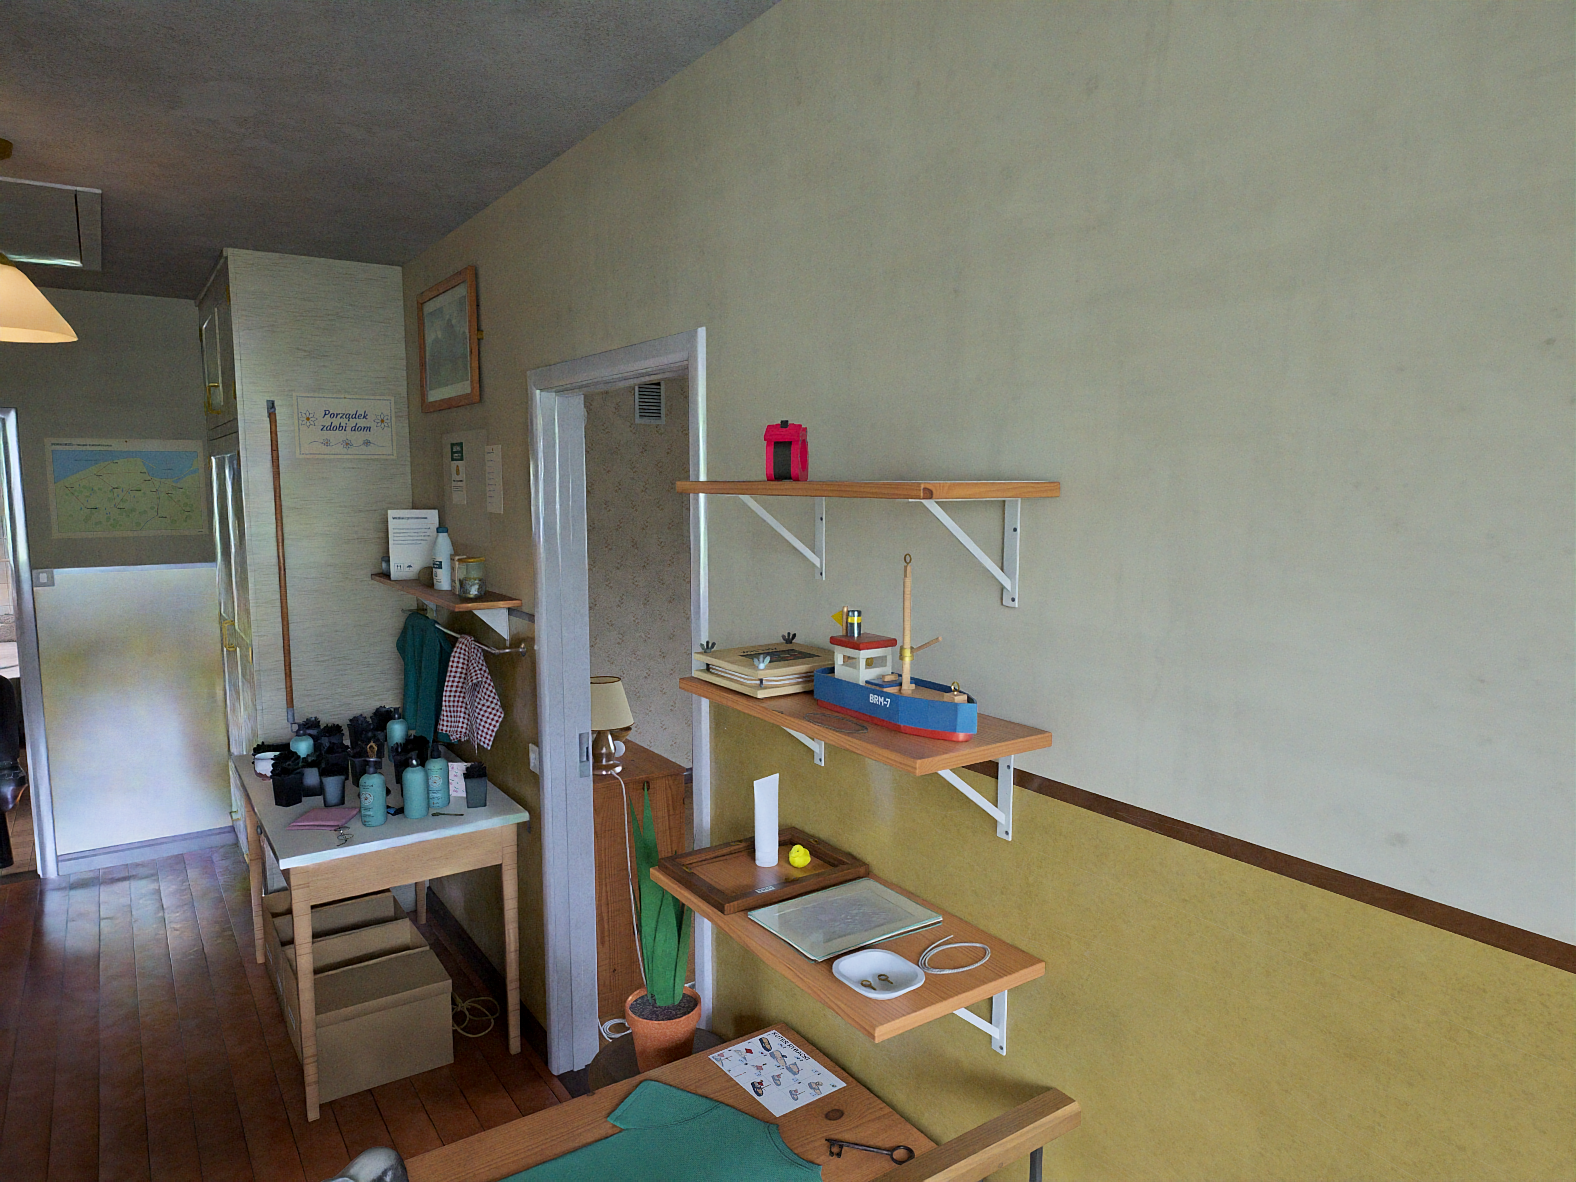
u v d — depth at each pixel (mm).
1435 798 945
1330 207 988
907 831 1588
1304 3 996
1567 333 837
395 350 3896
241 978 3589
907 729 1311
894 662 1587
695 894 1576
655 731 5724
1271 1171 1109
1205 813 1147
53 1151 2671
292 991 3099
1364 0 950
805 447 1526
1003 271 1345
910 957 1374
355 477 3860
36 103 2190
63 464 4397
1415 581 946
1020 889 1394
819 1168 1489
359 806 3077
